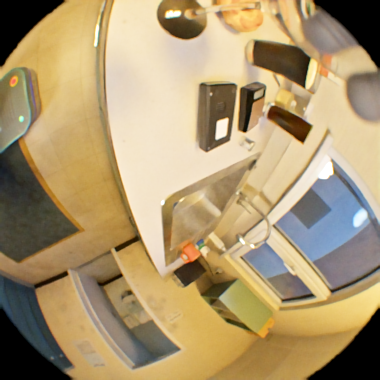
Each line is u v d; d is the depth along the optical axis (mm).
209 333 1223
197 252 764
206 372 628
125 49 72
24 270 631
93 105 651
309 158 405
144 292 1588
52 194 765
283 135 453
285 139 453
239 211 843
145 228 325
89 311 1128
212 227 938
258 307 934
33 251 752
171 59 106
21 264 581
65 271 1384
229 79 173
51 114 461
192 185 328
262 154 574
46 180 669
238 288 1097
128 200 221
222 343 1080
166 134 183
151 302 1494
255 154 497
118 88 100
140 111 135
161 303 1515
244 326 967
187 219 762
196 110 185
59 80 359
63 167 746
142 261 1929
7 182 337
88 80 506
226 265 1286
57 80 348
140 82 109
